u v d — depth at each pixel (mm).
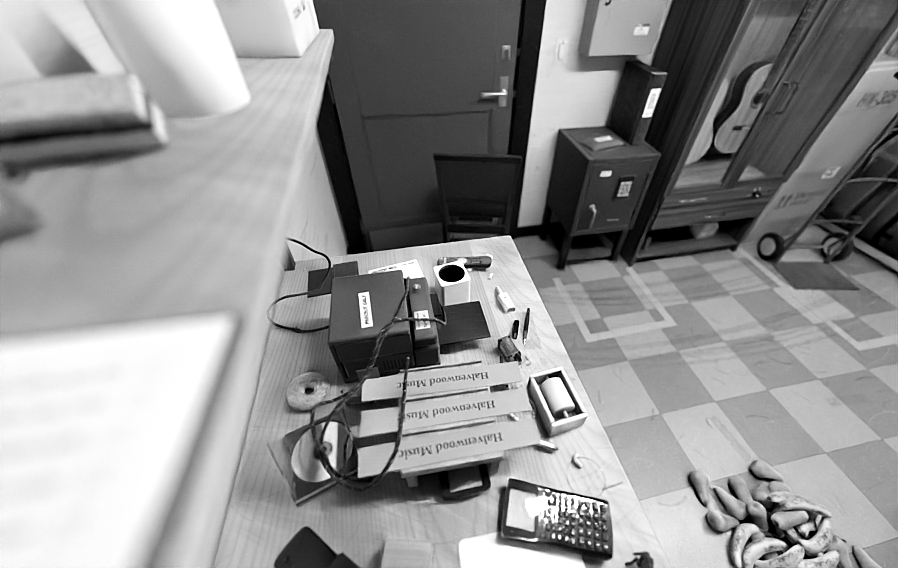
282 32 553
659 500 1468
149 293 208
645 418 1716
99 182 292
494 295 1029
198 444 146
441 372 747
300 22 586
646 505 1454
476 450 636
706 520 1425
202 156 330
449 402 700
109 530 125
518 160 1570
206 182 298
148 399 158
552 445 714
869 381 1902
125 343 178
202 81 379
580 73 2006
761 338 2081
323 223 1801
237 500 647
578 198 2056
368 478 666
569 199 2167
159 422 151
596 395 1795
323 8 1576
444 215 1799
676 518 1426
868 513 1469
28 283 211
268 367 841
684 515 1434
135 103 294
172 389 161
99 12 337
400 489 666
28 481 135
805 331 2128
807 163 2300
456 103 1967
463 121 2054
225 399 162
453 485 657
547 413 728
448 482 656
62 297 204
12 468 138
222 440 152
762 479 1540
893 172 2435
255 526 621
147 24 338
